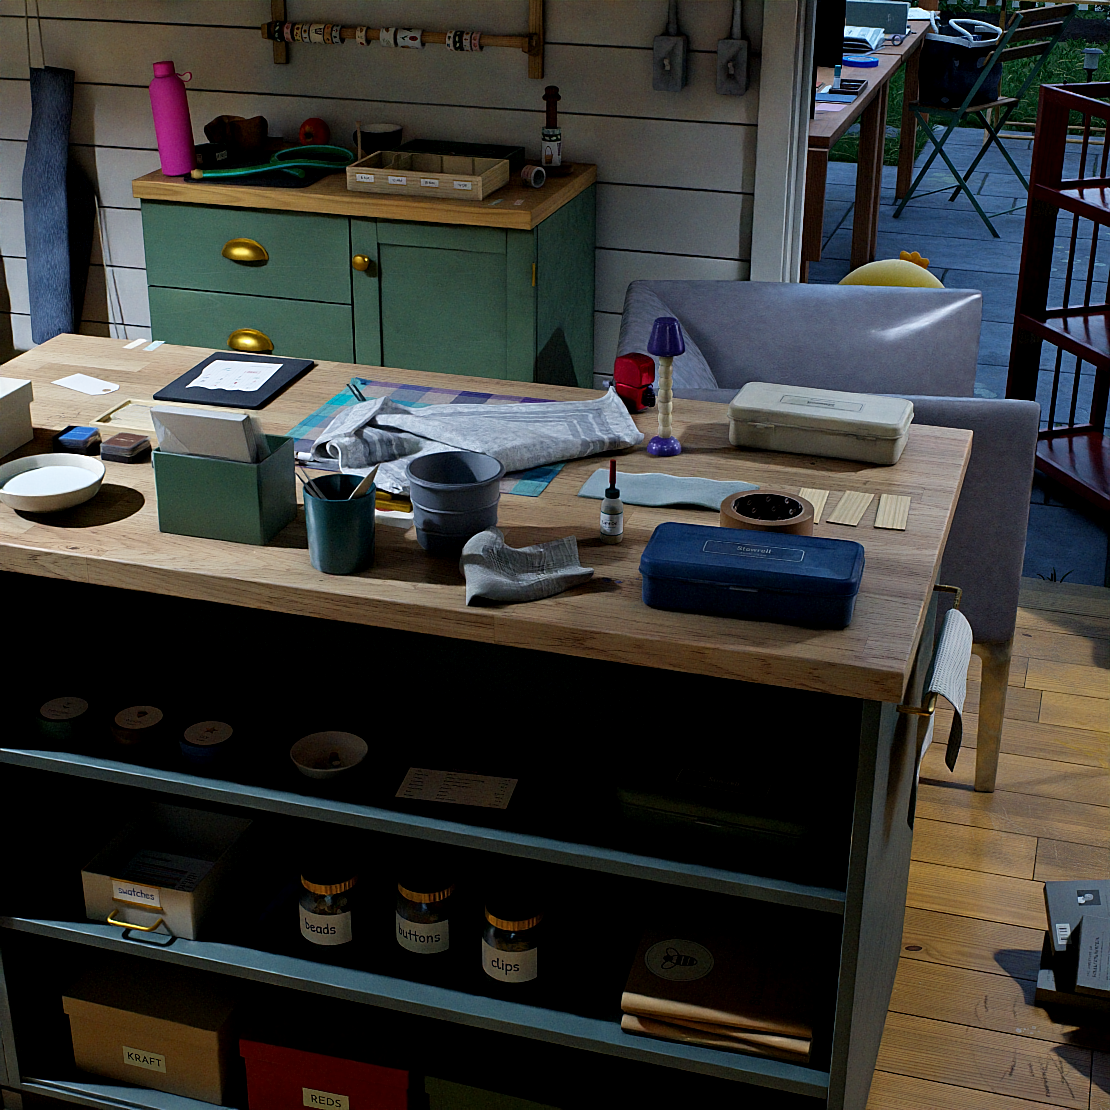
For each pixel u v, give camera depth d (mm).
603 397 2375
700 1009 1975
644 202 3770
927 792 3172
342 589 1852
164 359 2543
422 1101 2237
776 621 1791
